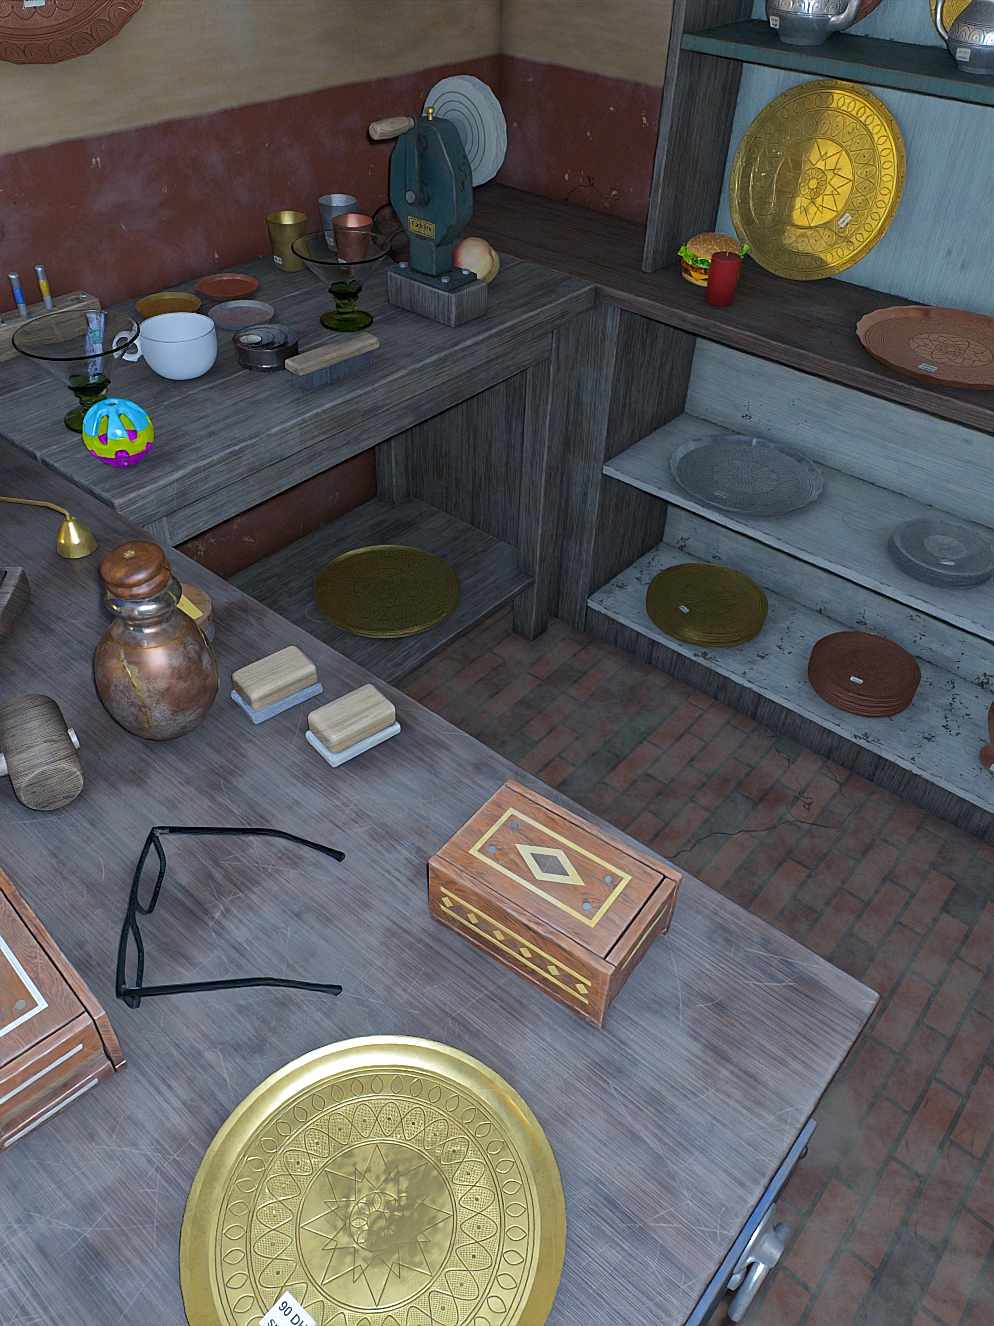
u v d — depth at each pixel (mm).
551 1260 570
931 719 1985
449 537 2268
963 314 1712
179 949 727
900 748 1921
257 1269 568
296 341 1486
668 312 1731
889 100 1657
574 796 1934
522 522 2106
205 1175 597
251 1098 632
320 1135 626
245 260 1825
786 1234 795
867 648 2068
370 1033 683
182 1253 564
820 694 2018
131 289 1676
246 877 776
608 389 1925
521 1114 631
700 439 2087
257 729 898
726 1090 660
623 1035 687
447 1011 697
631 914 682
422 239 1587
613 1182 614
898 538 1802
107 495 1218
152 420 1364
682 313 1715
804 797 1952
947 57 1516
